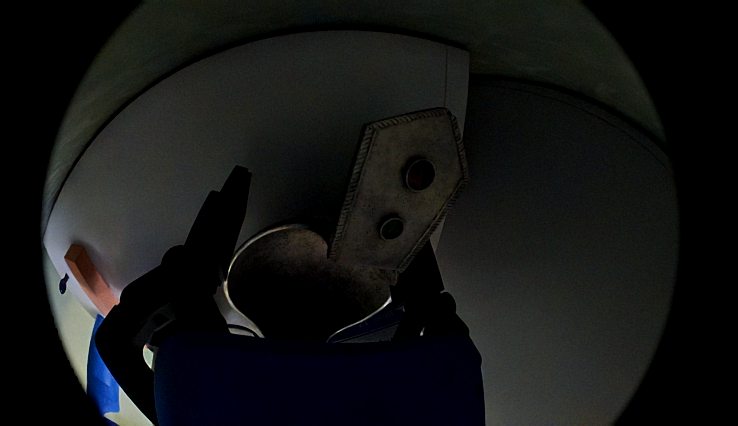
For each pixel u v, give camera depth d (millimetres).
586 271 73
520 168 126
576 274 82
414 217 50
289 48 55
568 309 86
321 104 75
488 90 129
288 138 81
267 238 95
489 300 186
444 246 274
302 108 74
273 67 59
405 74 73
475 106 154
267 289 116
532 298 126
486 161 165
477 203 192
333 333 126
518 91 99
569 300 86
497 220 166
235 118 68
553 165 93
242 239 108
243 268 91
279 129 77
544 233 113
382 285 116
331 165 95
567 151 77
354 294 131
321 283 136
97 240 59
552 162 93
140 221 75
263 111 70
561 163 86
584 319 68
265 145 80
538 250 120
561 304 94
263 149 81
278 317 119
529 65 55
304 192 100
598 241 63
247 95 63
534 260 125
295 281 130
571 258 87
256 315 105
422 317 89
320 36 55
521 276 140
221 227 50
